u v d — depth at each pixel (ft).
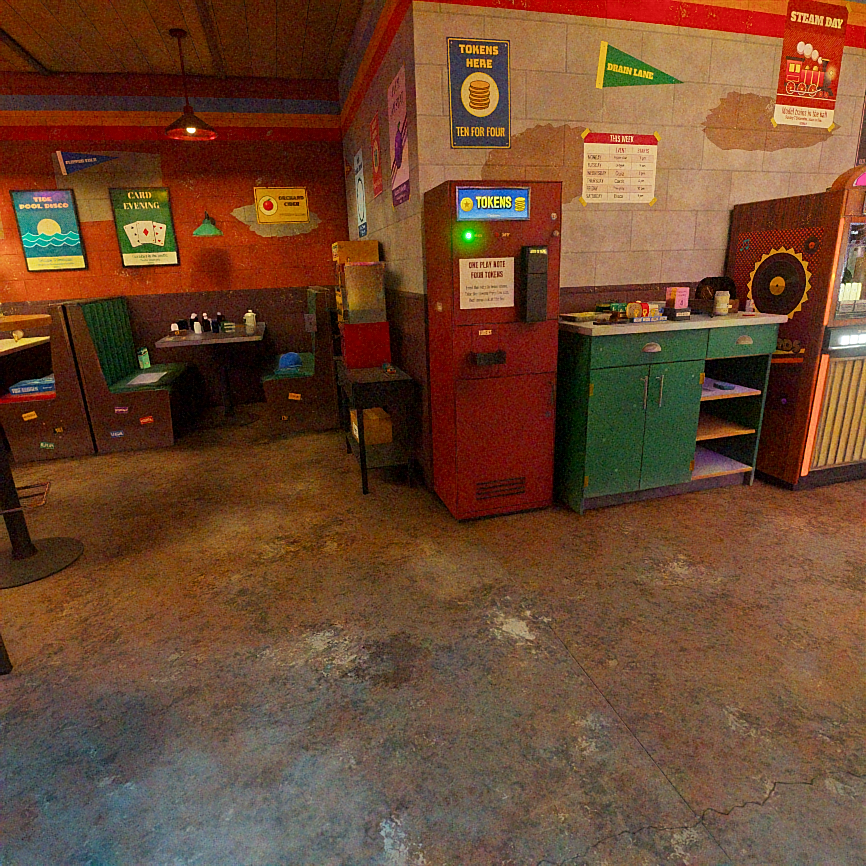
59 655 5.725
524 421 8.131
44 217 13.959
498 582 6.808
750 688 4.941
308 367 13.958
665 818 3.806
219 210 15.052
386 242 10.898
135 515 9.113
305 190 15.480
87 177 14.005
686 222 9.396
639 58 8.378
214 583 7.010
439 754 4.411
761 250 8.990
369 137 11.400
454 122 7.933
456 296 7.317
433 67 7.654
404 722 4.743
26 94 13.162
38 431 11.987
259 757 4.436
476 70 7.808
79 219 14.223
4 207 13.703
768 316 8.266
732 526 7.966
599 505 8.771
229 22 11.123
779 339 8.860
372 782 4.185
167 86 13.906
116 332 13.733
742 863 3.479
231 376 16.398
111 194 14.218
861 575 6.595
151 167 14.327
